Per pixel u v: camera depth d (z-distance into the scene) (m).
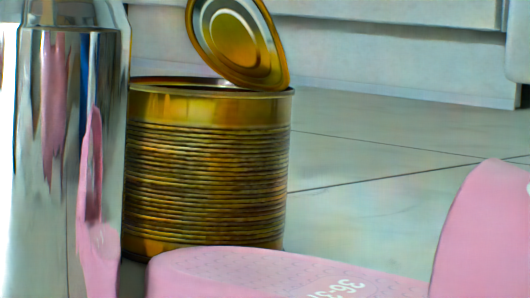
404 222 0.693
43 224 0.395
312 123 1.176
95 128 0.400
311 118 1.221
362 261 0.586
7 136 0.389
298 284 0.437
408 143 1.063
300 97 1.449
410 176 0.870
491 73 1.462
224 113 0.534
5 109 0.388
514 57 1.320
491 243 0.374
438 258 0.382
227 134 0.536
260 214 0.549
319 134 1.090
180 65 1.754
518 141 1.128
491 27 1.387
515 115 1.384
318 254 0.596
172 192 0.539
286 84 0.567
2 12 0.387
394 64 1.542
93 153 0.401
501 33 1.451
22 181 0.391
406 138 1.099
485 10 1.390
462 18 1.408
